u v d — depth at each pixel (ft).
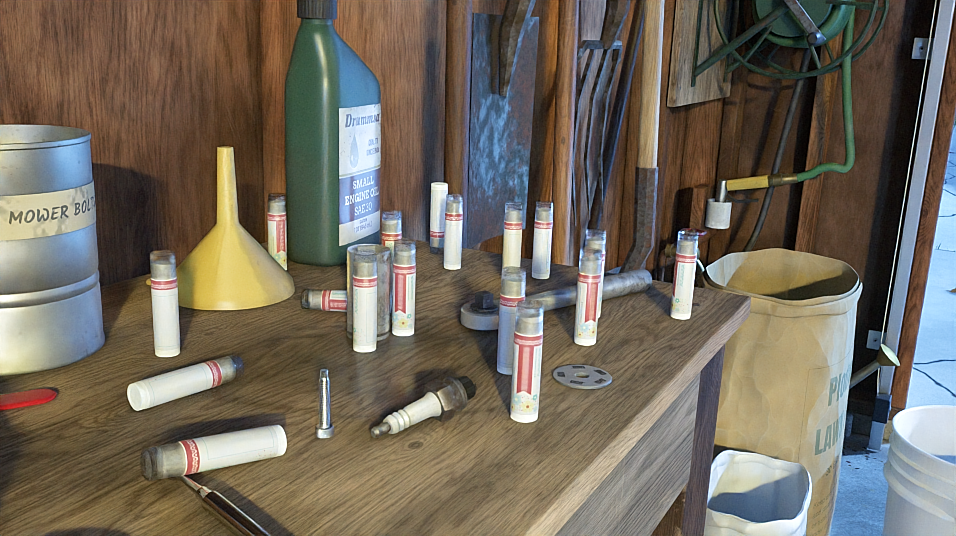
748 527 4.288
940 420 5.675
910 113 7.604
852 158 7.130
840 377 5.238
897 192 7.777
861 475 7.314
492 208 3.956
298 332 2.104
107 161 2.726
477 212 3.815
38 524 1.278
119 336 2.031
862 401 7.998
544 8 4.786
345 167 2.619
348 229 2.680
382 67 3.897
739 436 5.236
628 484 1.876
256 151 3.289
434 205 2.829
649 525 2.085
